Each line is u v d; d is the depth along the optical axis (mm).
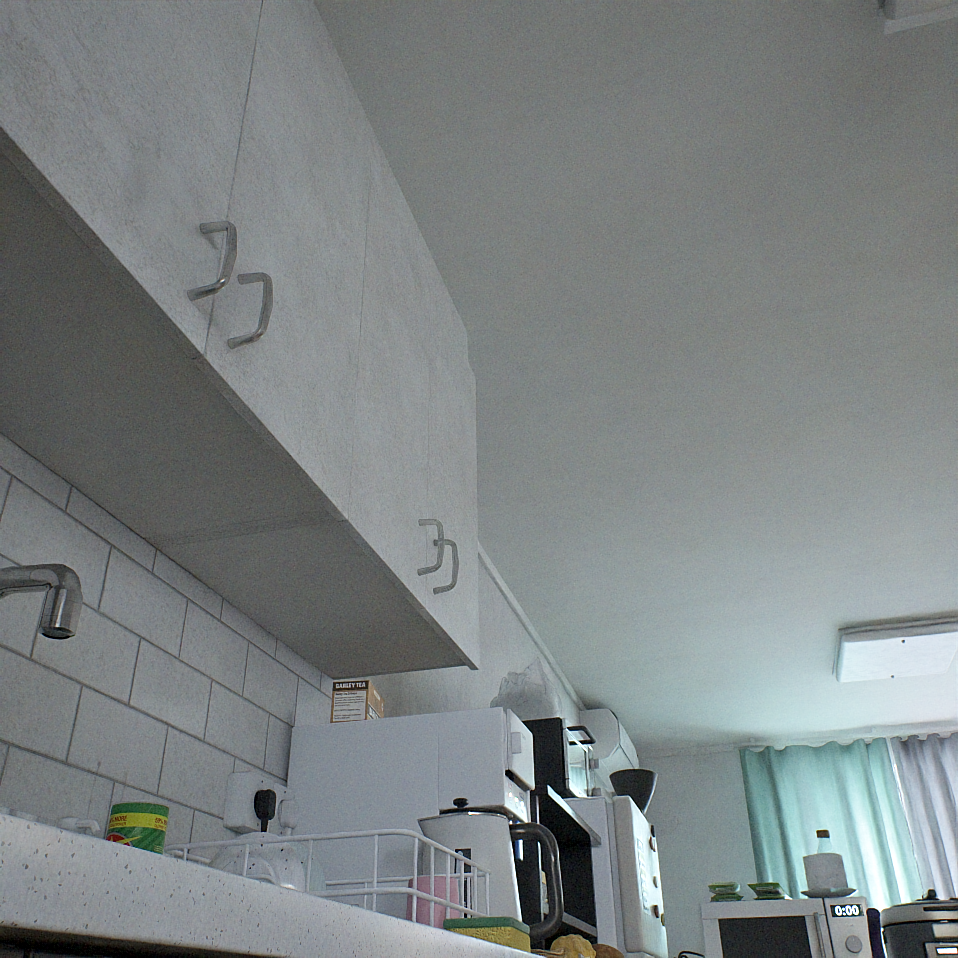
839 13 1610
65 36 840
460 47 1652
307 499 1289
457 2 1580
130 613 1329
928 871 5063
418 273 1883
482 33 1630
